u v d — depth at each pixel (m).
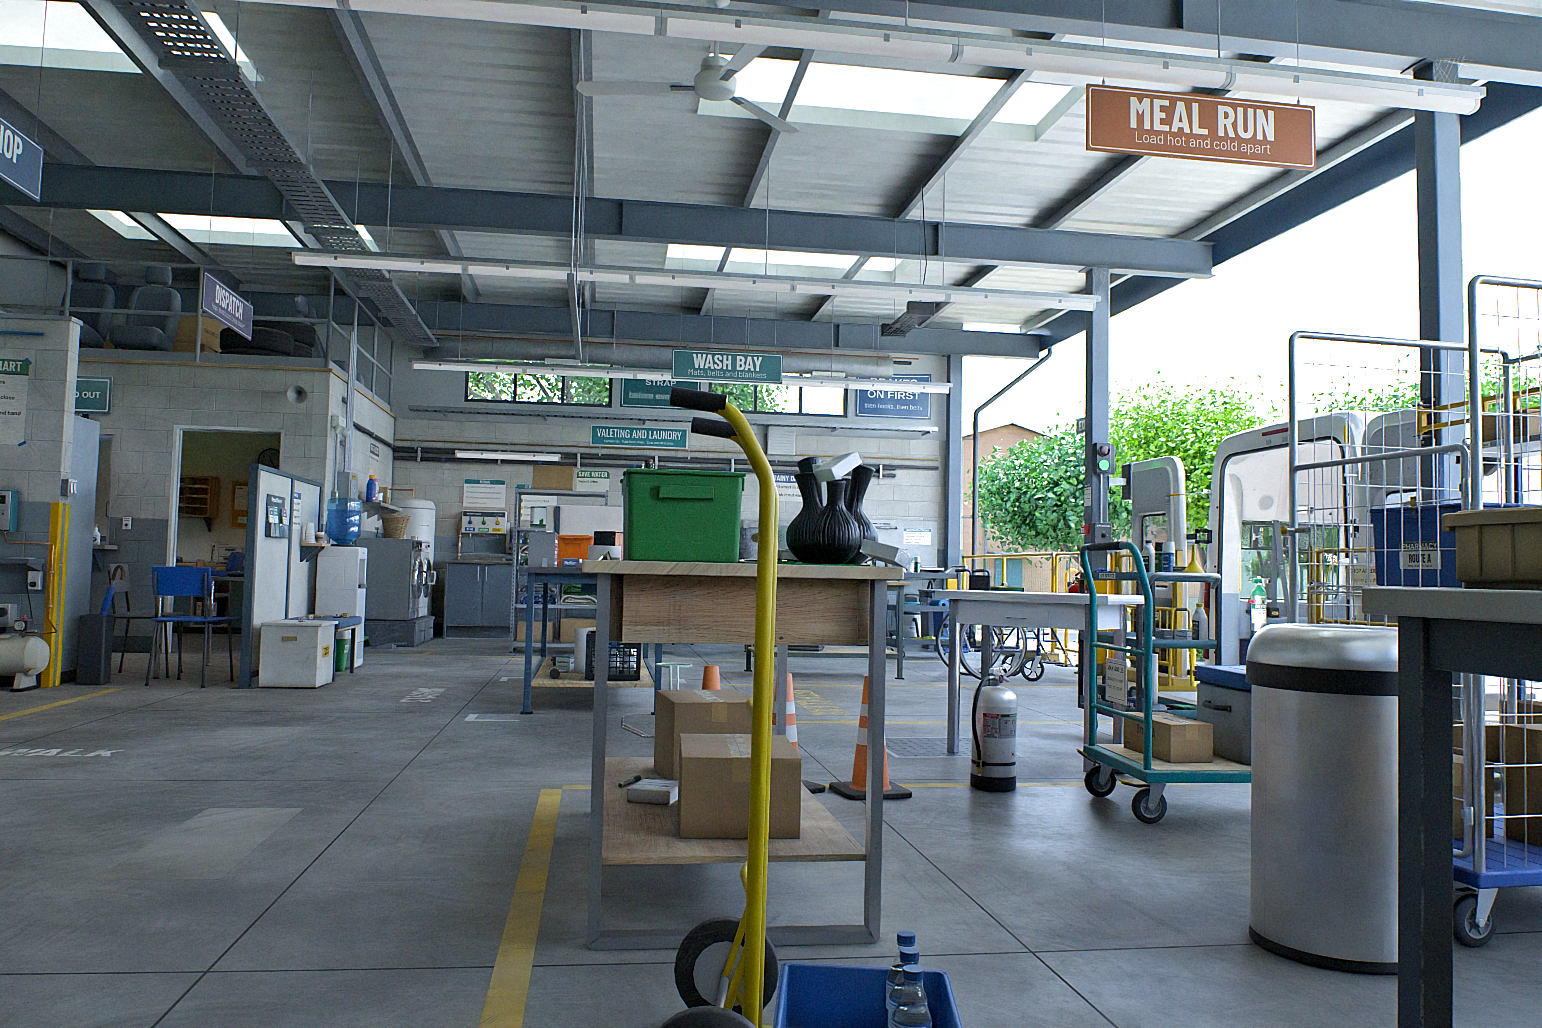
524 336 13.907
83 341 10.344
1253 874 2.690
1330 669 2.511
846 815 4.004
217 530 13.175
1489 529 1.374
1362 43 6.008
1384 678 2.476
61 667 7.391
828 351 14.461
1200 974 2.445
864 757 4.385
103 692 7.002
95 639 7.416
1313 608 7.158
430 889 2.963
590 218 9.658
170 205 9.157
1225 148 4.959
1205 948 2.620
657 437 13.984
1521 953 2.604
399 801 4.050
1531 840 2.880
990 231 10.183
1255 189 9.426
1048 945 2.626
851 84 7.901
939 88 7.930
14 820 3.574
